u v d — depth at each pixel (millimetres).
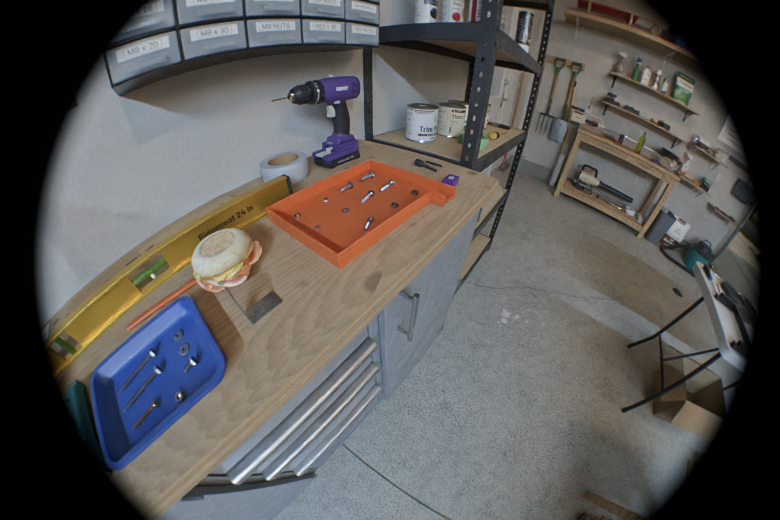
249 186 508
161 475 108
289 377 210
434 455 808
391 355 580
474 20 396
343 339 266
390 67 688
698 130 1160
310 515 589
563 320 1299
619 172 2127
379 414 938
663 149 1473
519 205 2302
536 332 1246
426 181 481
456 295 1442
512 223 2045
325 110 602
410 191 479
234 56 282
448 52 842
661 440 643
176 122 315
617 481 576
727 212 1232
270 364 218
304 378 231
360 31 387
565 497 595
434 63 845
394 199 453
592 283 1530
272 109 478
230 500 237
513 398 979
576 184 2443
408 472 755
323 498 651
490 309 1368
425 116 683
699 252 1527
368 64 588
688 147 1345
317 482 698
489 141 836
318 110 584
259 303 270
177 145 340
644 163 1628
